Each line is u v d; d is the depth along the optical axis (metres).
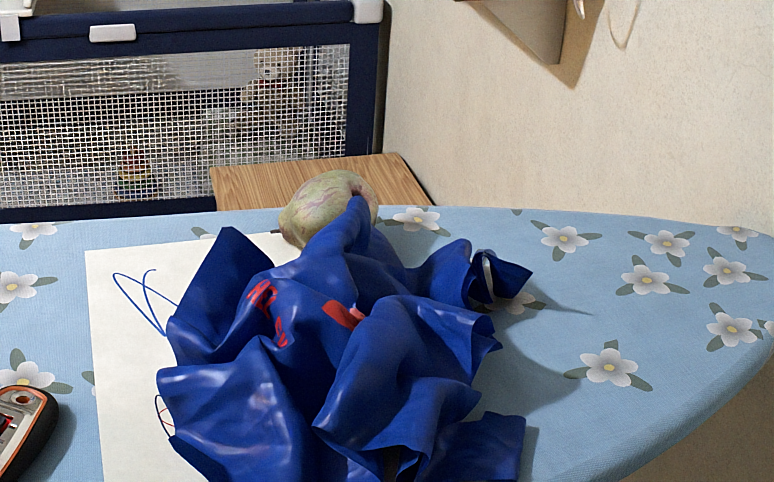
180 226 0.736
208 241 0.713
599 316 0.593
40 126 2.493
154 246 0.706
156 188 1.936
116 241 0.713
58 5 2.446
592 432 0.480
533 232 0.710
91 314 0.618
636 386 0.515
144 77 2.553
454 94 1.536
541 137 1.196
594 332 0.576
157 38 1.815
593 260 0.664
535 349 0.564
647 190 0.922
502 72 1.325
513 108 1.289
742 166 0.748
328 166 1.767
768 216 0.704
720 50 0.783
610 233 0.700
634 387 0.514
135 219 0.747
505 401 0.517
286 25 1.842
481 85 1.411
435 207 0.759
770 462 0.657
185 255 0.693
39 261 0.683
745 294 0.595
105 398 0.531
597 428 0.483
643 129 0.931
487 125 1.391
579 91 1.082
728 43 0.770
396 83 1.879
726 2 0.770
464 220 0.735
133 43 1.812
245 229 0.731
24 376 0.550
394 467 0.468
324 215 0.652
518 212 0.743
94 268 0.675
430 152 1.675
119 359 0.569
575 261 0.664
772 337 0.543
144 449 0.488
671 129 0.874
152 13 1.793
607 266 0.654
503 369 0.547
